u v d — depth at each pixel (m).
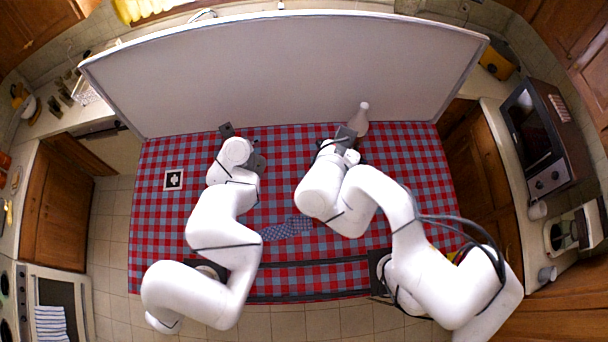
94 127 1.121
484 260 0.276
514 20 1.022
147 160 1.072
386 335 1.401
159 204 0.987
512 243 0.858
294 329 1.445
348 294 0.831
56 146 1.233
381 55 0.761
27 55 0.707
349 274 0.878
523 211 0.801
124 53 0.622
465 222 0.278
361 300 1.514
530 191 0.804
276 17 0.599
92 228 1.687
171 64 0.721
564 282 0.522
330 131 1.115
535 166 0.766
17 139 1.029
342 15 0.595
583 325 0.290
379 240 0.925
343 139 0.498
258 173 1.034
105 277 1.526
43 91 1.208
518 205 0.821
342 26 0.652
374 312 1.475
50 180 1.176
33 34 0.609
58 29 0.681
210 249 0.381
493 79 1.117
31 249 0.878
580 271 0.499
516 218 0.855
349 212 0.427
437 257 0.330
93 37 1.099
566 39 0.498
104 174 1.710
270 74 0.833
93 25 1.013
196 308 0.334
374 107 1.040
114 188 1.838
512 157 0.908
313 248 0.920
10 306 0.546
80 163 1.523
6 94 0.881
